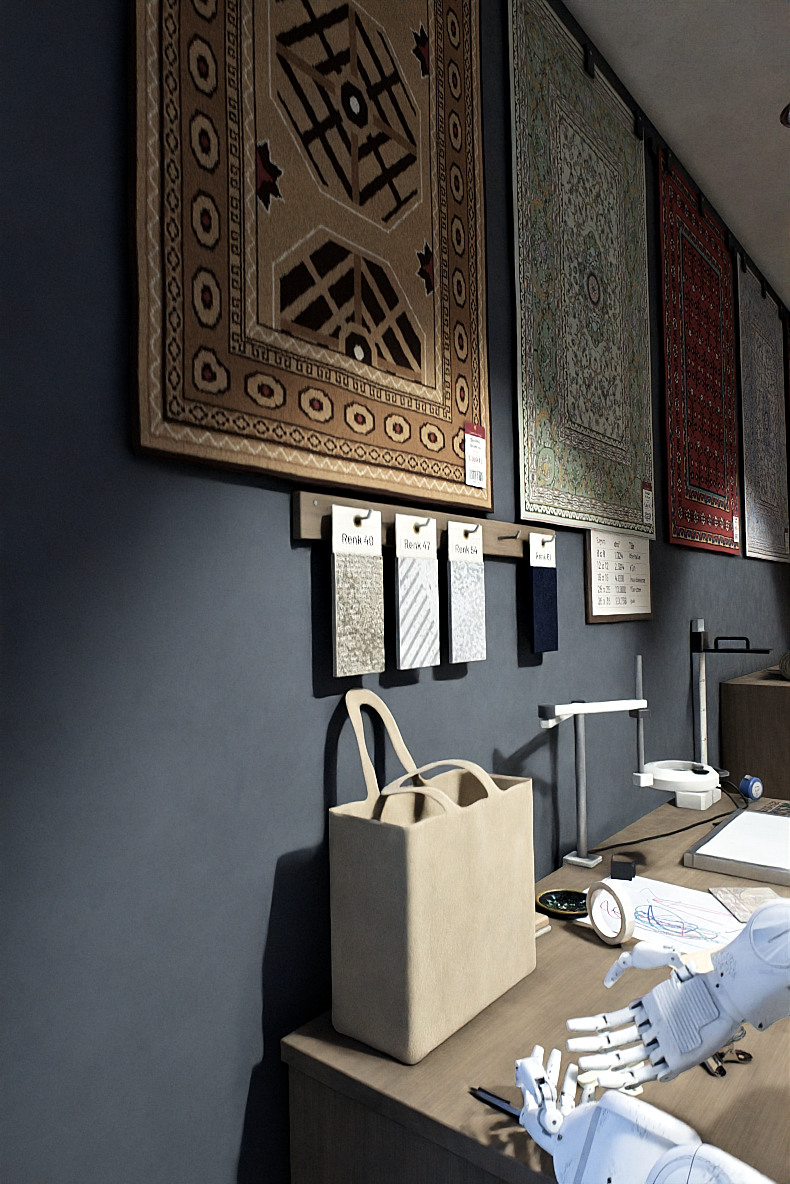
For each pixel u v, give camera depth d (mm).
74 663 834
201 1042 951
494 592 1532
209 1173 954
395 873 948
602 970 1164
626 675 2060
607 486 1945
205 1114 952
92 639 851
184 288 933
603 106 1999
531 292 1650
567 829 1760
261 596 1049
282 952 1061
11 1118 767
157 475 923
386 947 958
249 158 1018
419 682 1327
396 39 1286
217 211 974
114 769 868
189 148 943
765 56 2057
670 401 2337
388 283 1250
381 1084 894
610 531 1955
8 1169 763
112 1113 854
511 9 1619
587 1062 767
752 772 2662
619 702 1487
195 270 946
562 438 1746
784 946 703
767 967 703
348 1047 971
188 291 937
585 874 1583
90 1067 835
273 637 1064
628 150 2131
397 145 1280
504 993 1100
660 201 2323
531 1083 676
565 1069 915
